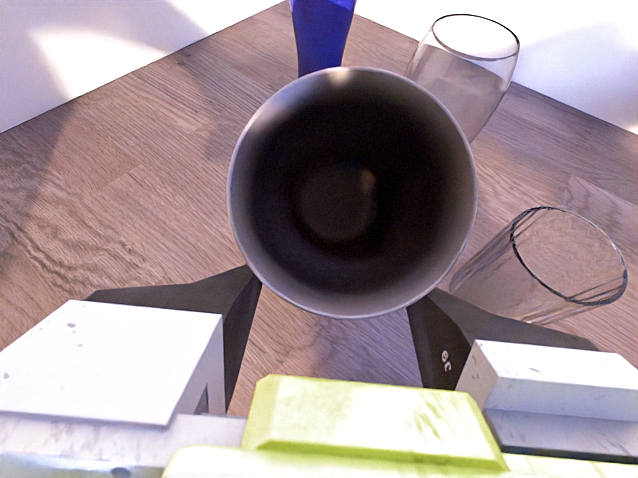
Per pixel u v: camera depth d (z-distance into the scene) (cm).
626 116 38.6
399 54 46.0
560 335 8.3
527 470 5.7
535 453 6.2
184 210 29.1
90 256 26.0
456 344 8.3
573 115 40.5
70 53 33.7
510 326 8.6
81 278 25.0
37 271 25.1
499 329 8.3
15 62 30.6
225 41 45.0
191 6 41.1
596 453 6.1
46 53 32.1
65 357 5.7
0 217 27.5
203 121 35.7
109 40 35.9
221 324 7.3
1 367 5.4
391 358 23.1
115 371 5.5
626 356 24.2
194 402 6.0
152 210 28.8
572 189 33.4
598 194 33.3
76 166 31.1
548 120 39.6
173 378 5.5
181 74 40.2
